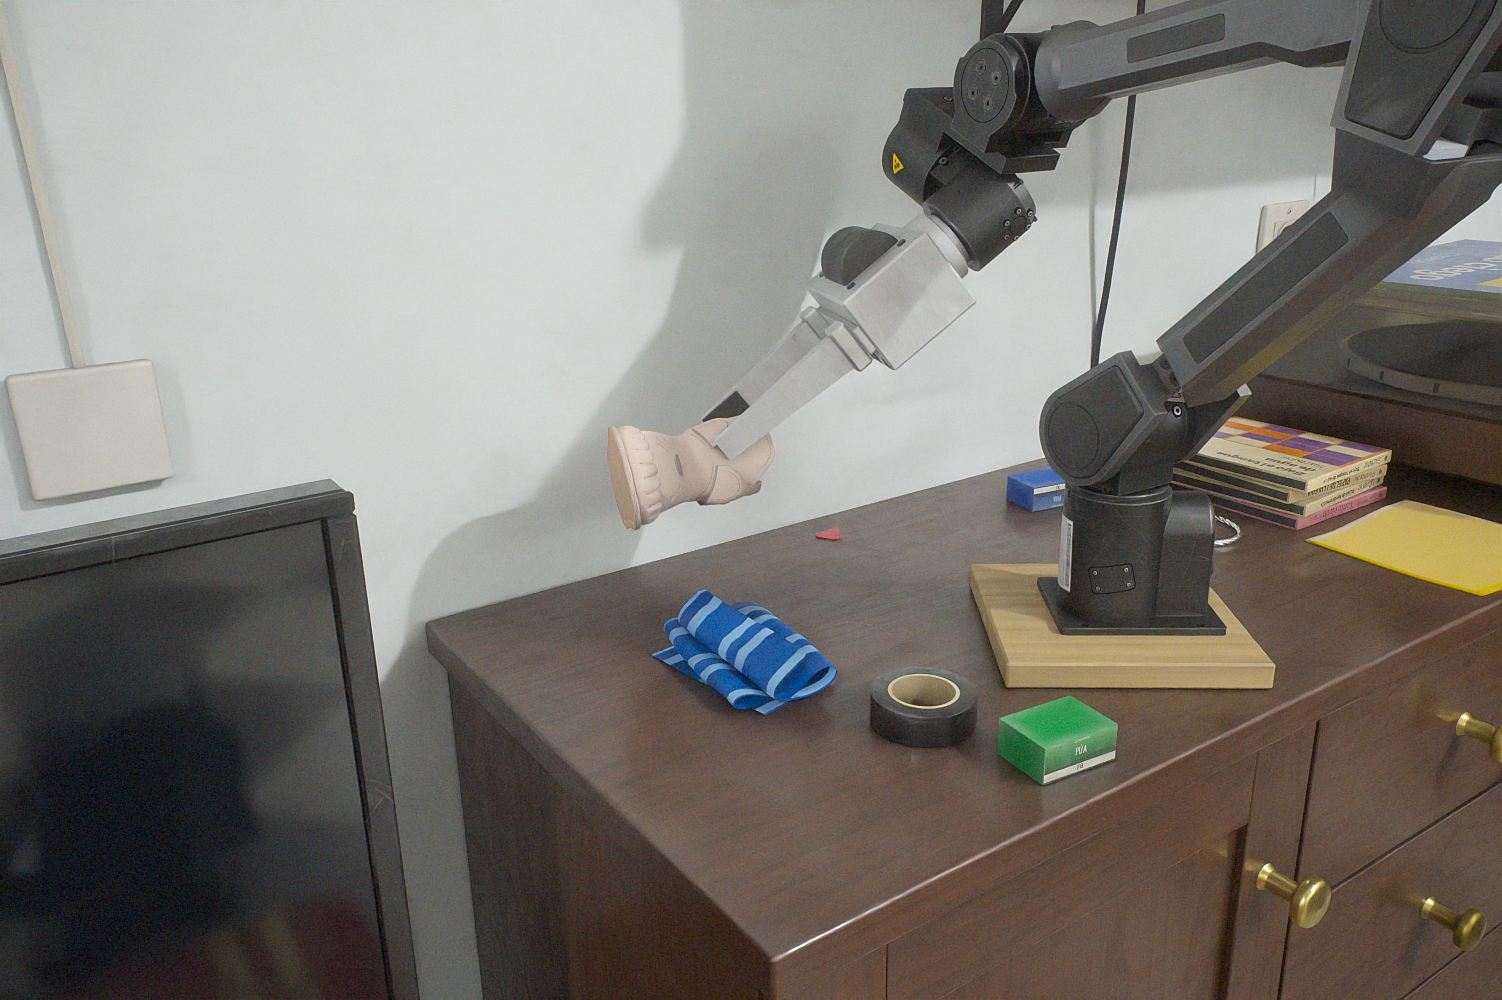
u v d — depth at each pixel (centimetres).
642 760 64.2
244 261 70.0
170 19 64.9
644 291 85.6
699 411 91.1
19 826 47.9
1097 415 69.2
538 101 77.5
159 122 65.8
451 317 78.0
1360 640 76.3
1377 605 81.1
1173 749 64.3
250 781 52.7
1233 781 70.1
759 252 90.4
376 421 76.9
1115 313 115.9
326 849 55.7
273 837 54.0
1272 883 74.3
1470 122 54.8
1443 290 101.9
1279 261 59.5
